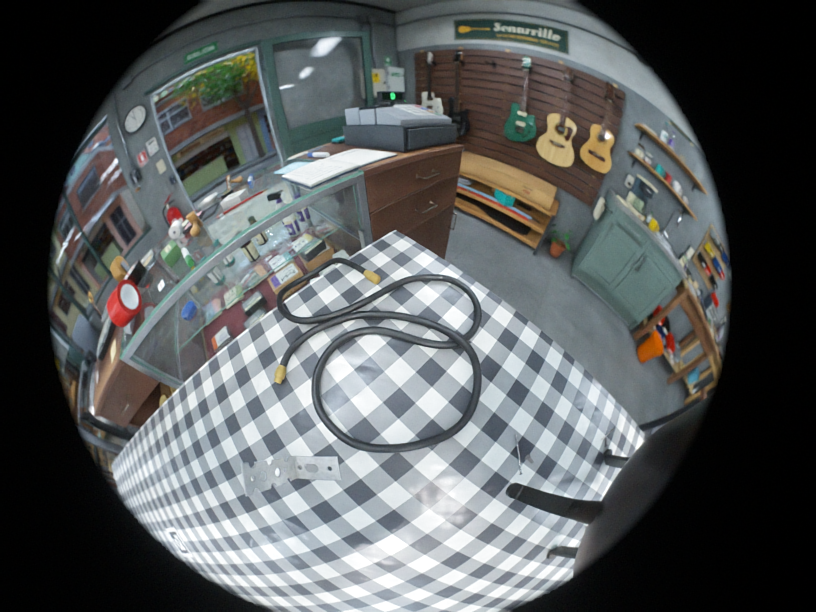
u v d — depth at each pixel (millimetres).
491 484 155
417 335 315
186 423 187
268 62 659
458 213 2000
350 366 288
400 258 426
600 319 1062
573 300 1218
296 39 587
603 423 151
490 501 137
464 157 1610
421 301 355
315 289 386
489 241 1691
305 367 287
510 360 272
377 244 460
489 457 184
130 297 188
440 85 1414
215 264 302
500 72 875
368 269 411
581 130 742
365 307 354
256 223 333
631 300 837
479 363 256
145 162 457
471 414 219
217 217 387
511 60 692
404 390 261
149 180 586
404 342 309
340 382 272
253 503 126
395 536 116
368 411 244
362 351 303
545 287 1326
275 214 356
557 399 213
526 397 229
